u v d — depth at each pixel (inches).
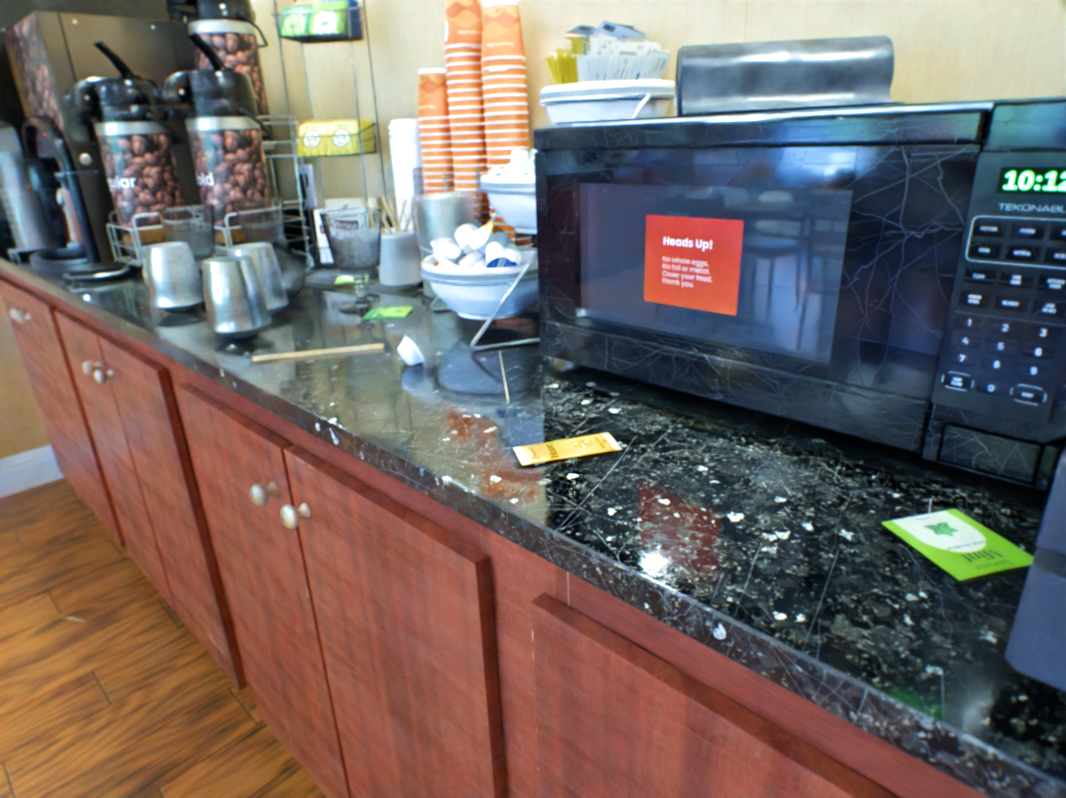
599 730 21.15
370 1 58.00
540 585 22.39
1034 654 12.52
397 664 30.82
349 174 67.98
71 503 93.07
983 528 18.64
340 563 32.11
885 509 19.87
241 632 49.26
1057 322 17.98
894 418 21.66
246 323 39.13
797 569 17.36
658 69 36.29
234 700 58.85
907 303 20.53
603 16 42.61
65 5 74.87
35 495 95.64
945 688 13.54
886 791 15.13
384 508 27.26
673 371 27.28
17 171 72.50
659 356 27.55
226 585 51.29
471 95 47.82
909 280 20.31
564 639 21.05
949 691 13.47
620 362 29.18
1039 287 18.01
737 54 26.72
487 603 24.48
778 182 22.23
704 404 27.93
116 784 51.43
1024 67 28.98
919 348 20.66
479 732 27.01
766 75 26.56
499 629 25.05
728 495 20.98
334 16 53.33
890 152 19.67
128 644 66.03
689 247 25.27
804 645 14.82
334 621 34.96
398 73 58.15
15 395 94.42
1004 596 16.06
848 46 26.28
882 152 19.82
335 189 70.64
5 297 84.07
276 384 32.29
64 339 64.61
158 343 41.71
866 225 20.71
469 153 49.25
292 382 32.47
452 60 47.23
